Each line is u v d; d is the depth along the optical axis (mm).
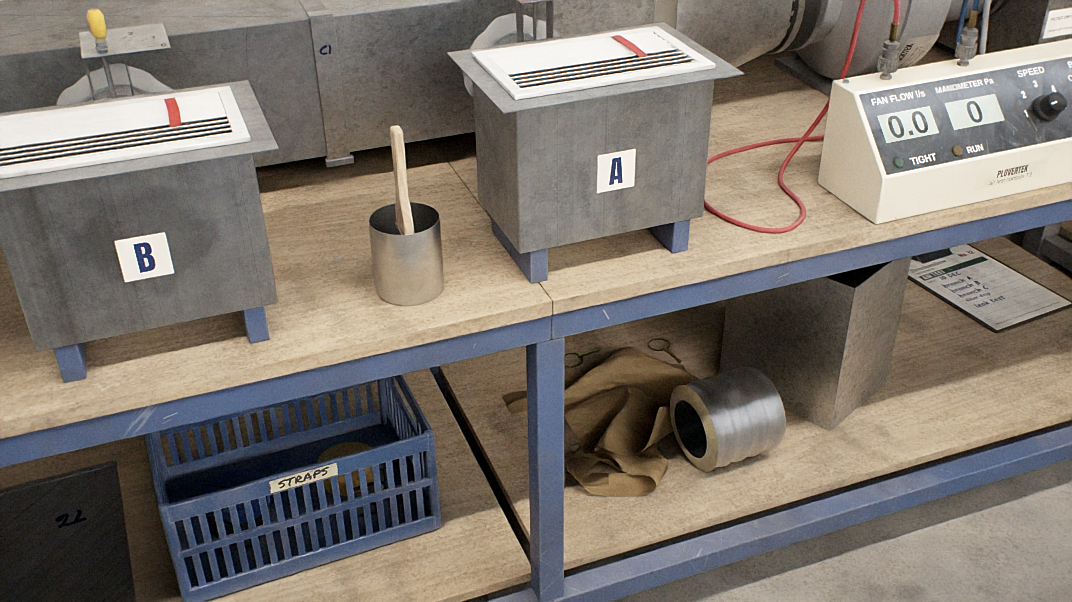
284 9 1460
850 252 1462
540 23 1549
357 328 1264
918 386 2011
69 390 1169
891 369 2057
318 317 1285
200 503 1493
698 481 1796
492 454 1861
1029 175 1520
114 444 1899
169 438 1766
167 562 1659
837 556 1890
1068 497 2011
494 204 1363
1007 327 2167
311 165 1648
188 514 1494
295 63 1449
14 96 1342
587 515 1731
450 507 1751
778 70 1966
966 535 1930
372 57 1483
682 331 2176
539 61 1295
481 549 1671
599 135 1262
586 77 1256
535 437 1435
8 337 1258
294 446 1875
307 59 1452
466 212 1510
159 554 1673
